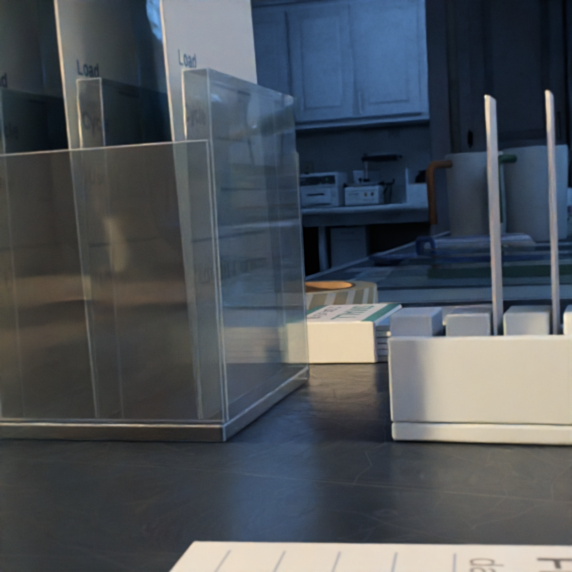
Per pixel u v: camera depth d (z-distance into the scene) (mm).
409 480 258
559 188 1430
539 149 1417
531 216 1432
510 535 213
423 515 229
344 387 392
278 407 360
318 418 338
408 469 269
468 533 215
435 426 295
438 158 3901
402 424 299
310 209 5554
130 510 245
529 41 3740
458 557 195
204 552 205
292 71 5815
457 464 271
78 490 265
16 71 360
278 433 319
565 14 3803
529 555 194
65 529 233
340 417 338
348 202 5640
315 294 585
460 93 3851
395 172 6028
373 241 6093
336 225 5896
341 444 300
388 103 5680
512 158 1427
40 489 268
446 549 200
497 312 294
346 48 5711
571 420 282
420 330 298
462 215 1528
